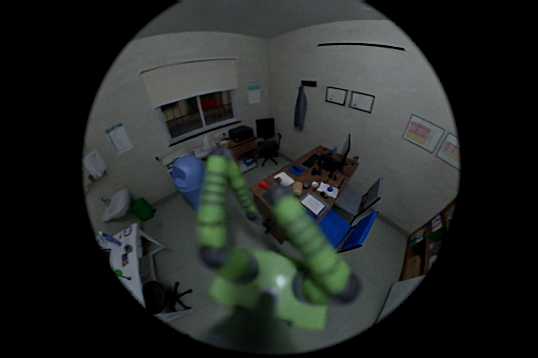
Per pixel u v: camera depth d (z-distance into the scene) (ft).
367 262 3.477
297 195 3.502
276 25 3.709
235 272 1.123
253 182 7.736
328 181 4.288
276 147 8.325
